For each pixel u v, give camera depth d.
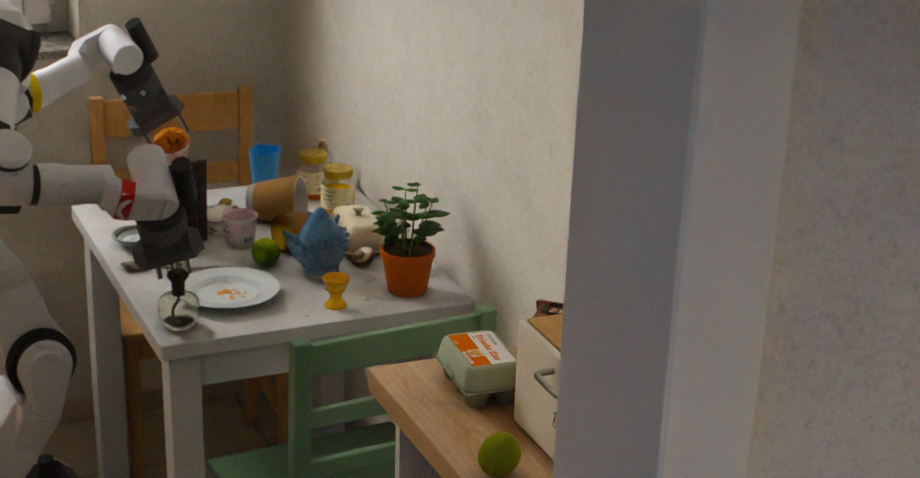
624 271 1.042
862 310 1.090
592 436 1.115
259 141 4.432
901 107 1.034
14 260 3.330
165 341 3.251
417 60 3.609
